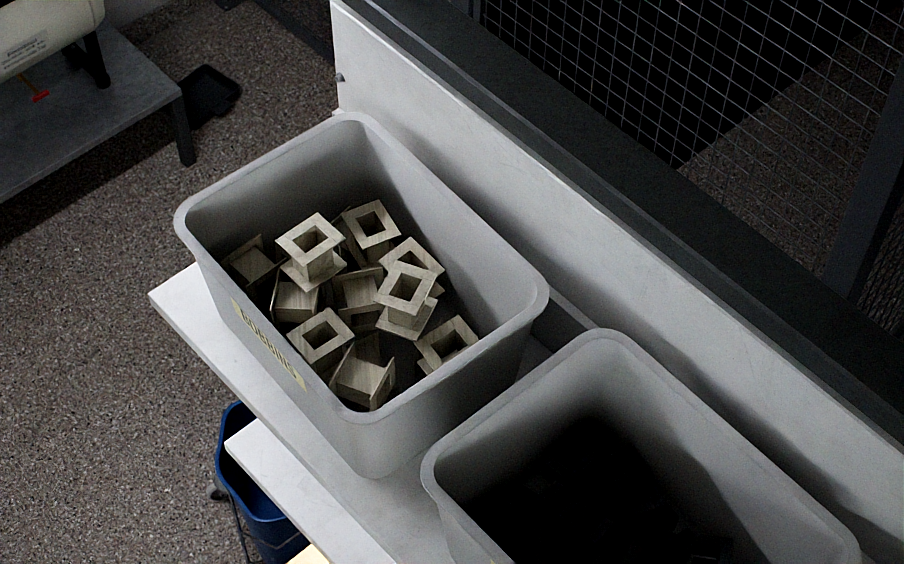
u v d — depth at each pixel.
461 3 3.146
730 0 4.225
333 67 4.037
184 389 3.349
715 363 1.148
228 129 3.882
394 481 1.260
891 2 4.230
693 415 1.140
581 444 1.217
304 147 1.320
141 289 3.535
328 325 1.262
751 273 1.069
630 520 1.184
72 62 3.624
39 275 3.562
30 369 3.381
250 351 1.335
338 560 1.601
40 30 3.257
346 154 1.366
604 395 1.233
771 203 3.722
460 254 1.301
